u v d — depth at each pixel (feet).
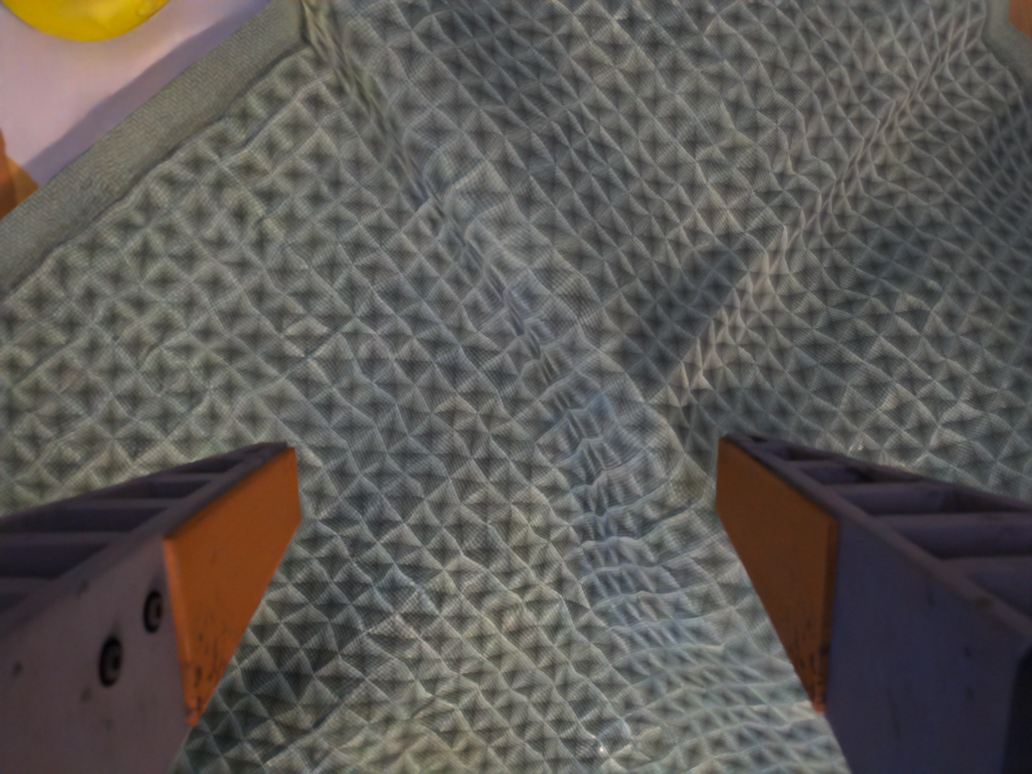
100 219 0.528
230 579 0.284
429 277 0.568
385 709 0.551
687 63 0.569
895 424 0.574
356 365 0.569
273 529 0.335
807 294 0.608
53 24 0.489
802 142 0.602
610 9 0.560
